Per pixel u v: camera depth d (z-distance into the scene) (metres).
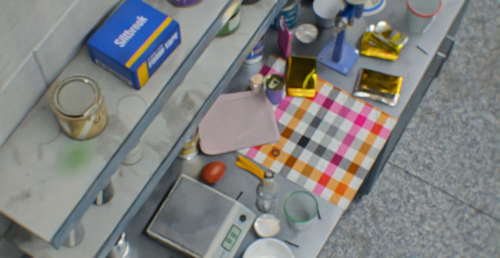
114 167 1.628
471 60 3.660
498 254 3.235
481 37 3.720
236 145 2.434
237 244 2.274
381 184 3.371
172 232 2.249
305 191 2.272
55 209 1.573
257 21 2.121
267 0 2.152
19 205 1.575
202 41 1.743
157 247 2.291
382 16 2.669
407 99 2.527
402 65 2.583
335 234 3.267
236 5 1.823
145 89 1.700
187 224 2.260
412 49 2.612
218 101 2.508
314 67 2.537
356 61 2.587
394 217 3.304
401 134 3.254
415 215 3.309
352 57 2.586
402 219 3.300
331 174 2.403
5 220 1.816
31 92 1.646
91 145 1.638
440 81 3.605
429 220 3.300
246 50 2.069
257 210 2.348
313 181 2.392
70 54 1.721
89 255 1.821
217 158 2.422
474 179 3.387
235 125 2.467
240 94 2.520
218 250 2.245
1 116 1.582
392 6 2.689
